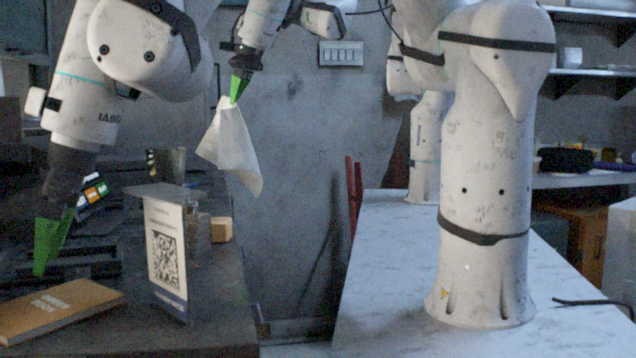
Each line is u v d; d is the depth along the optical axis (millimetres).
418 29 704
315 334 2628
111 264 775
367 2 2450
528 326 656
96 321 620
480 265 661
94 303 644
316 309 2612
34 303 637
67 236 1019
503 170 640
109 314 642
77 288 694
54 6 2181
